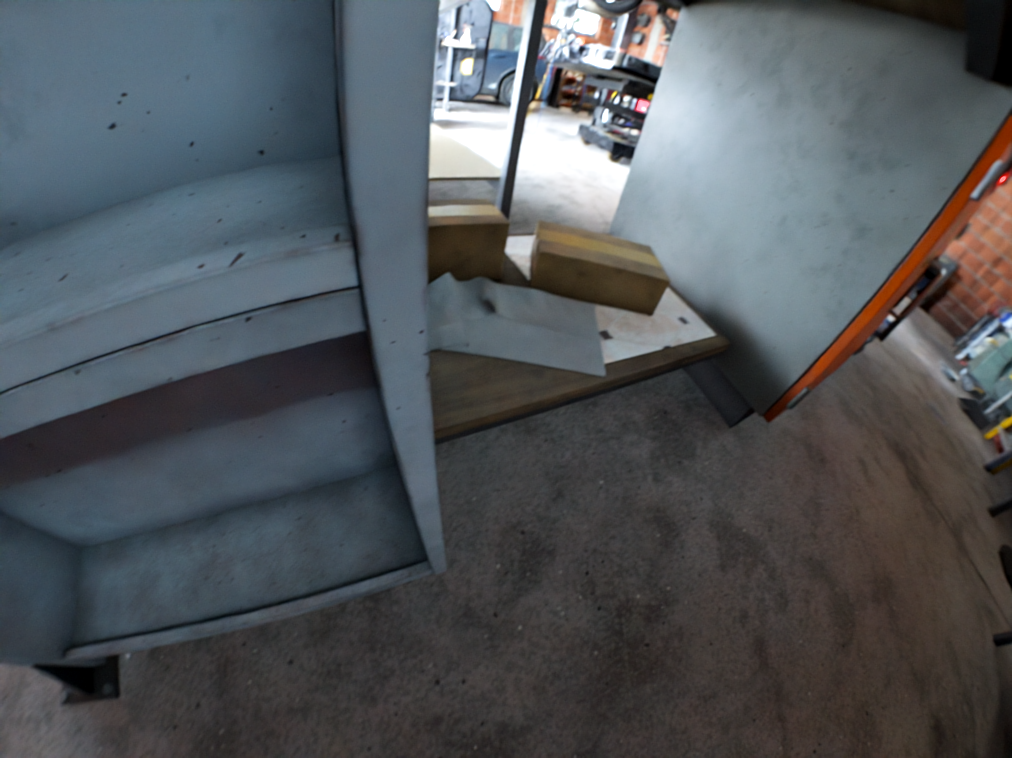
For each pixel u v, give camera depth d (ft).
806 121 1.189
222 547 0.991
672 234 2.359
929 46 0.519
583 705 1.138
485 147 6.944
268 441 0.935
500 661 1.231
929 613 1.417
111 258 0.221
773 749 0.969
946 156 0.675
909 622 1.383
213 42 0.250
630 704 1.149
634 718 1.106
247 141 0.384
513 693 1.147
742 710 1.117
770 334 1.856
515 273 2.169
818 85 1.040
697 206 2.070
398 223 0.203
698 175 1.965
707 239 2.093
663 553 1.661
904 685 1.090
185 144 0.330
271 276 0.190
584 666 1.254
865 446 2.567
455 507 1.670
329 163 0.440
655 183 2.328
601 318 1.995
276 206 0.317
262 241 0.192
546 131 10.630
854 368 3.626
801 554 1.724
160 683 0.781
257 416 0.840
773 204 1.568
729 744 1.009
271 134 0.398
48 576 0.558
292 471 1.105
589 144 9.706
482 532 1.610
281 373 0.782
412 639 1.230
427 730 0.992
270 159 0.427
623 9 6.778
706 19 1.355
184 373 0.199
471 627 1.311
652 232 2.534
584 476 1.906
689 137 1.899
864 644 1.308
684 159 2.012
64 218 0.269
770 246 1.683
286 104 0.375
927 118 0.677
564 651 1.292
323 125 0.431
